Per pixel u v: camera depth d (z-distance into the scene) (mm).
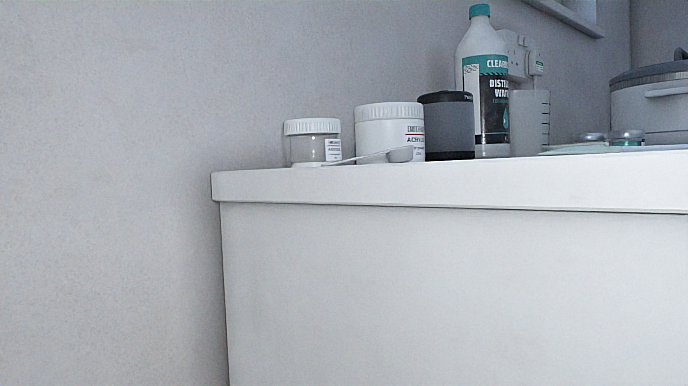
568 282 282
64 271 426
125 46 465
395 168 347
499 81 768
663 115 977
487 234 314
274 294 463
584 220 274
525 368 303
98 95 447
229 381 524
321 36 652
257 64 576
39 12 412
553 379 291
